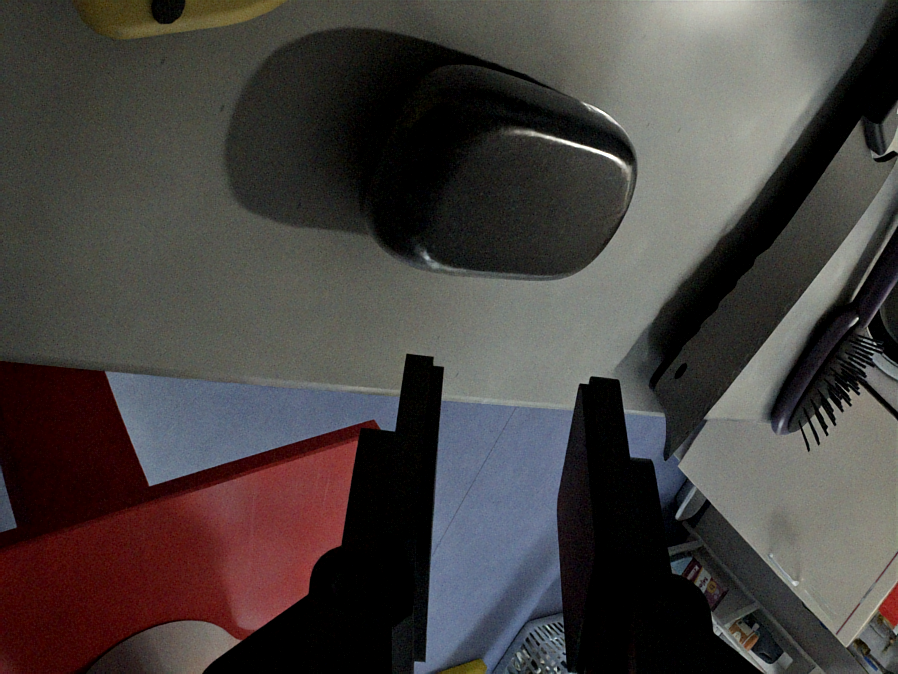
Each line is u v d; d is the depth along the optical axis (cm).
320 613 10.3
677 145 31.0
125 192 15.2
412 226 19.3
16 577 32.6
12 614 33.3
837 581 263.1
